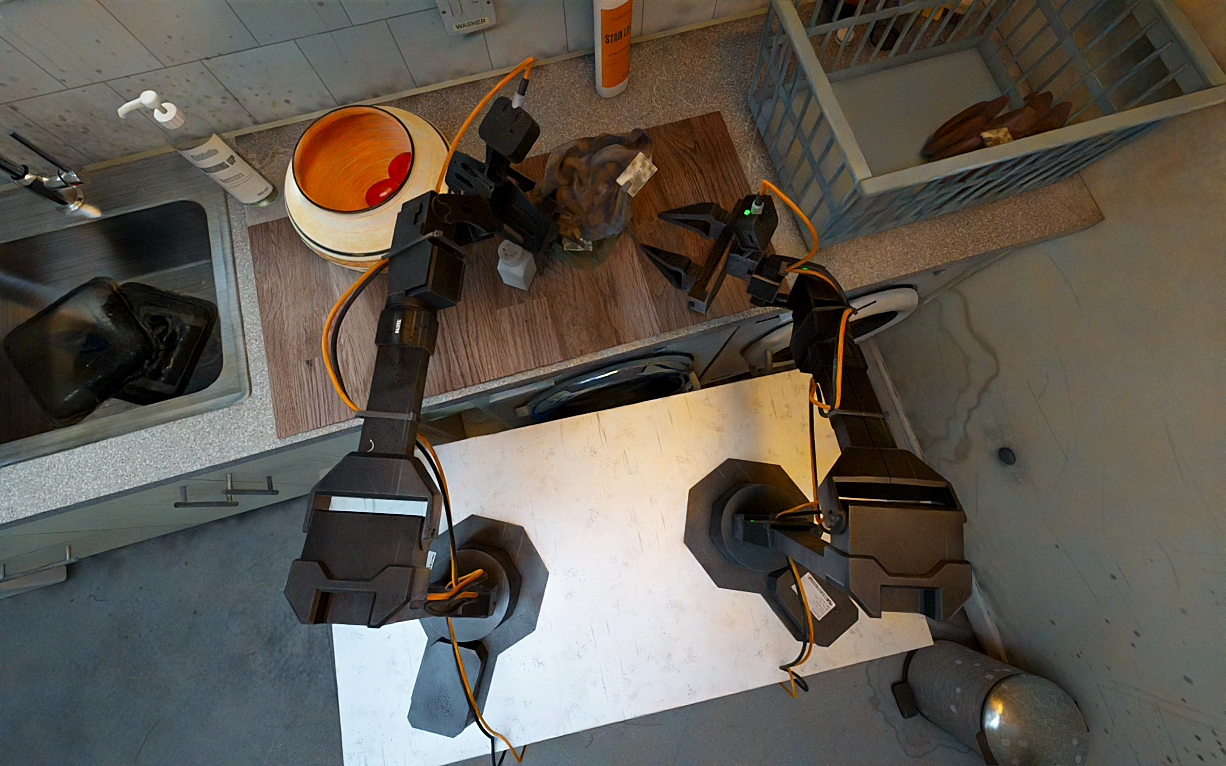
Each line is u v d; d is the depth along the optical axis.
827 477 0.415
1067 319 1.042
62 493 0.801
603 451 0.845
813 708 1.552
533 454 0.843
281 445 0.820
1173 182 0.812
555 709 0.758
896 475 0.415
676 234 0.905
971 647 1.594
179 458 0.814
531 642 0.778
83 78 0.785
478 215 0.519
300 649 1.581
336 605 0.395
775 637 0.782
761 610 0.790
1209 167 0.765
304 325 0.863
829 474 0.416
